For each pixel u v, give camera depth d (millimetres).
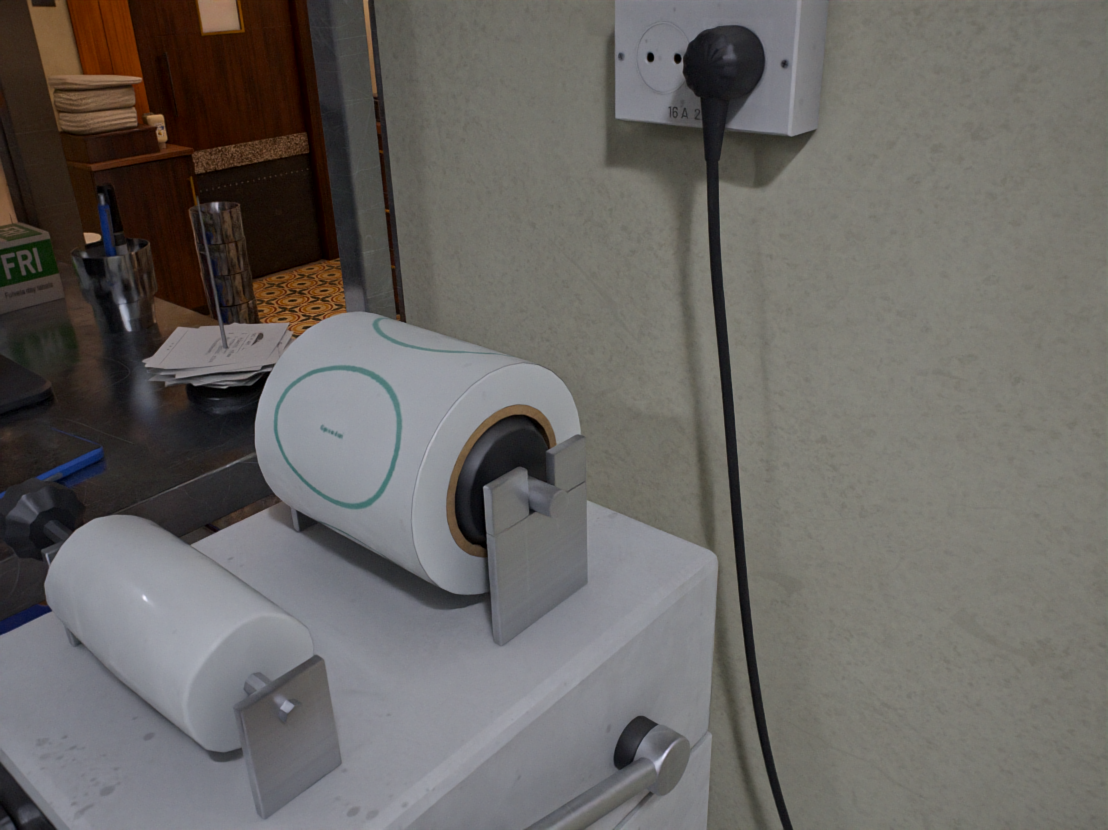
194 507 679
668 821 597
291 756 390
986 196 489
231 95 4902
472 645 484
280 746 384
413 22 716
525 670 466
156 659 387
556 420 506
